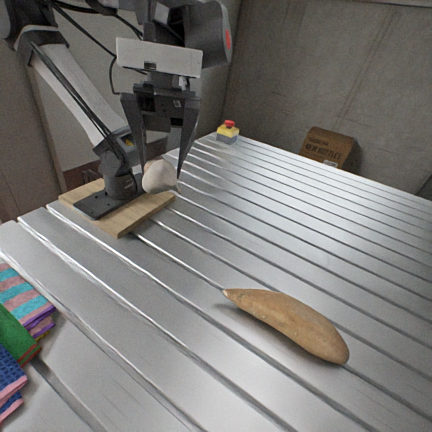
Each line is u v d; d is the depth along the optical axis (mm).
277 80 2454
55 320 330
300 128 2544
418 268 524
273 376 314
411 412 304
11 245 419
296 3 2092
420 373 349
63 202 517
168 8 283
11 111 1170
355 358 348
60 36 404
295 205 659
